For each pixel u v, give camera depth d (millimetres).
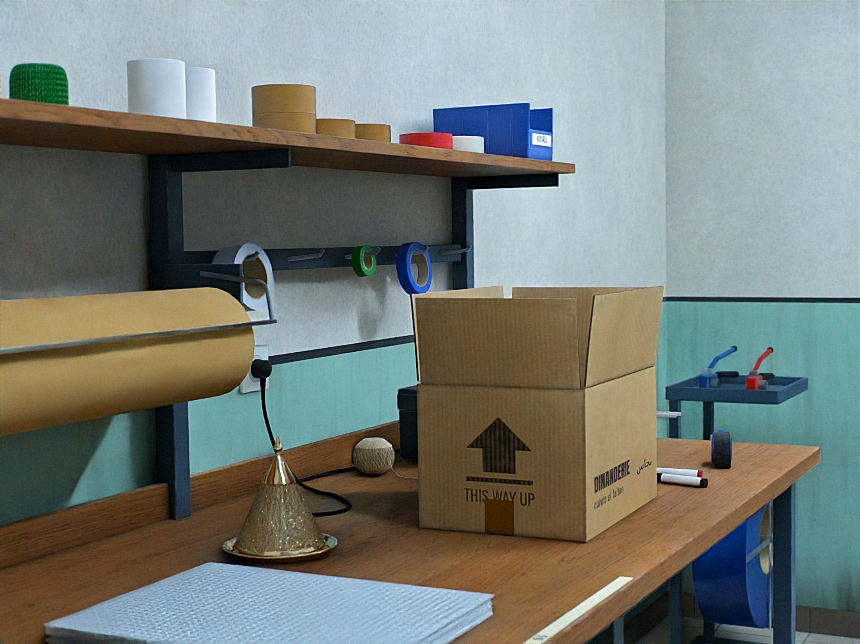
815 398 4449
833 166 4376
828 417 4433
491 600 1668
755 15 4464
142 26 2171
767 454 2735
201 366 1915
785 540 2821
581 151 3926
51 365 1642
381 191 2875
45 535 1936
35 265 1966
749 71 4485
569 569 1817
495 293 2375
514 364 2000
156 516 2158
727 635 4490
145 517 2134
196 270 2121
